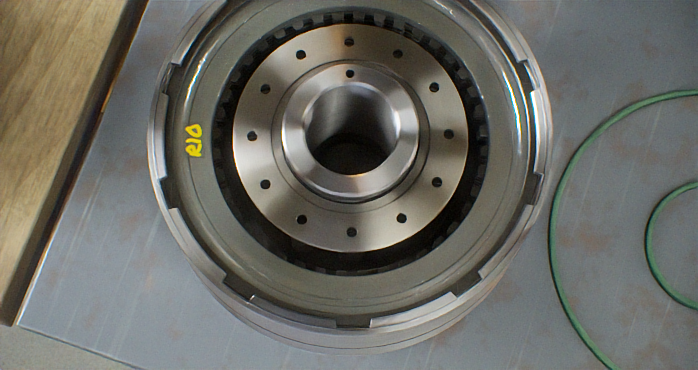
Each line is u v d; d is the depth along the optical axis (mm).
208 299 700
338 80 624
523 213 616
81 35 732
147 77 727
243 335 696
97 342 695
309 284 617
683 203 712
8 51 730
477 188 634
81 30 733
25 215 710
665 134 721
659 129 721
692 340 696
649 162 717
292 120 619
